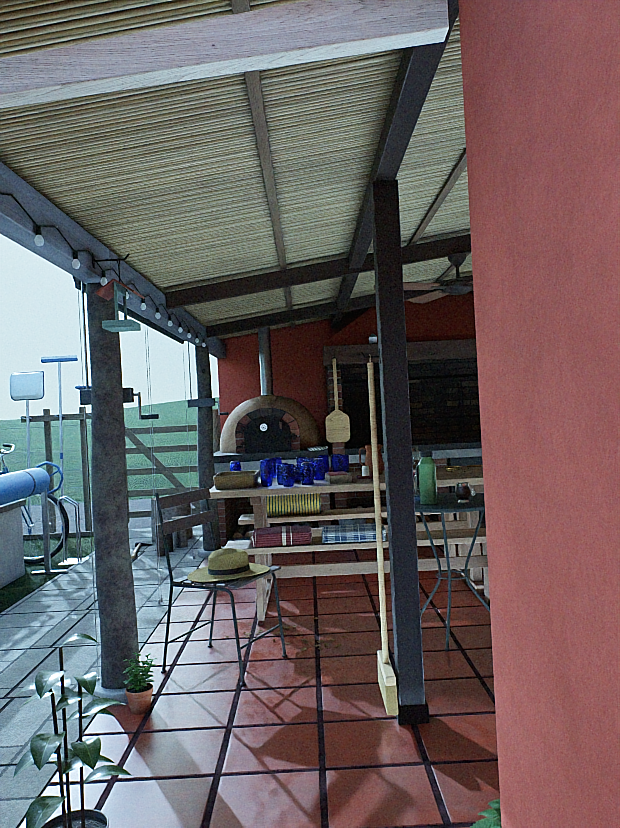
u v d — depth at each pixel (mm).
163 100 1966
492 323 1281
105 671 3078
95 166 2335
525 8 1016
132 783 2361
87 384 3209
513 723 1280
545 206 977
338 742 2575
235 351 7601
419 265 5404
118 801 2254
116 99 1915
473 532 4171
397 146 2355
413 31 1413
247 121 2208
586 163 832
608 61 761
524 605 1174
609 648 839
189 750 2573
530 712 1172
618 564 802
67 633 4080
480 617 3974
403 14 1412
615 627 819
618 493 792
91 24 1550
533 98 1002
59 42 1605
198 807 2196
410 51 1763
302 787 2281
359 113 2320
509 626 1273
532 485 1098
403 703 2699
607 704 854
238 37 1410
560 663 1013
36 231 2253
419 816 2086
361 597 4522
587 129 824
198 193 2805
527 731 1195
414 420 6812
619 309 766
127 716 2896
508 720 1314
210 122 2175
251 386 7602
